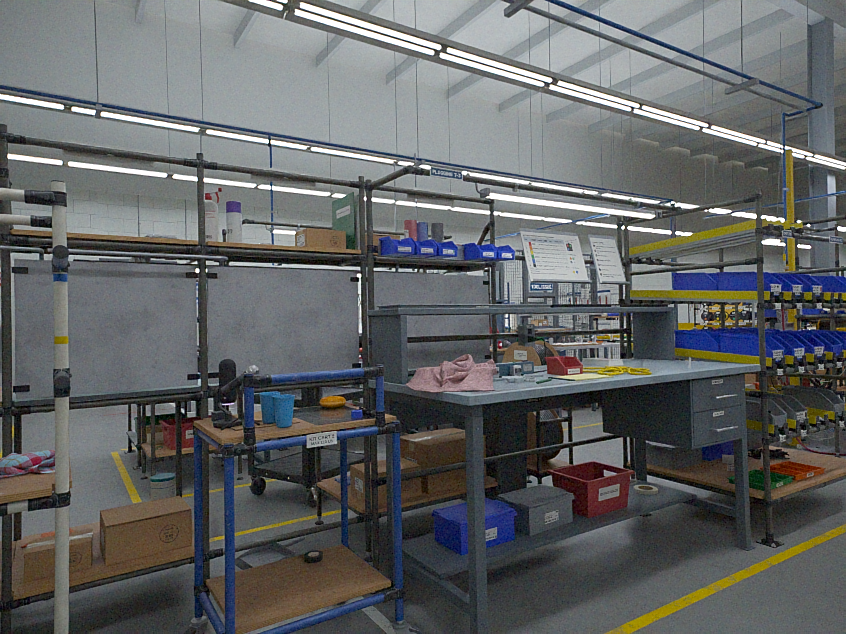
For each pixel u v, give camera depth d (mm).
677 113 5980
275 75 10070
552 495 2616
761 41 10302
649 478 4031
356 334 2744
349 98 10848
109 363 2177
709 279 3168
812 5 8482
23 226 7992
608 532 3033
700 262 16951
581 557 2723
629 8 9058
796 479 3140
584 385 2129
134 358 2223
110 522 2224
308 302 2614
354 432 1857
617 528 3088
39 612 2346
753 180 18801
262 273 2501
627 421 2848
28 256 8014
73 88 8423
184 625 2198
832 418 3267
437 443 3014
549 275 2961
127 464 4801
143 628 2188
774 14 9324
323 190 9244
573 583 2460
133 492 3978
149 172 7850
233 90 9667
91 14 8576
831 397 3386
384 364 2332
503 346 5740
